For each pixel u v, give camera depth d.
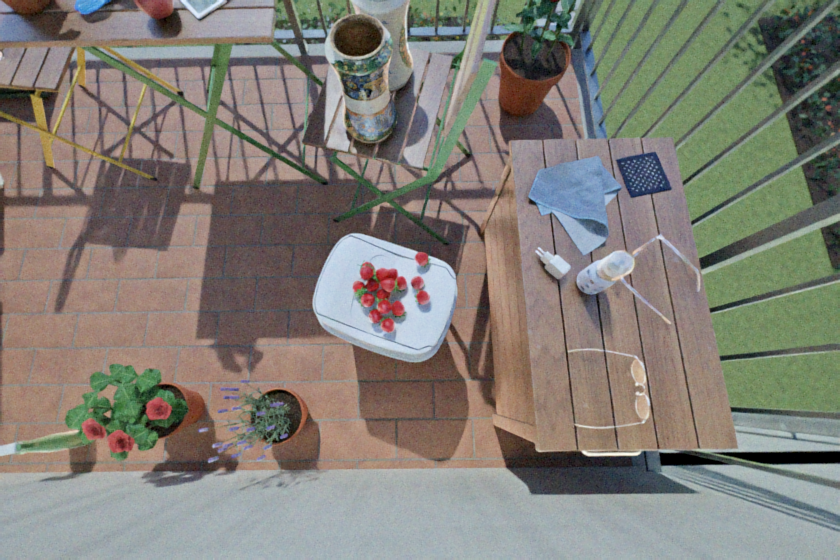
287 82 1.588
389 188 1.461
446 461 1.217
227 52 0.878
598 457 1.216
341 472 1.172
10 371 1.305
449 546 0.613
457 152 1.497
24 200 1.467
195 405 1.196
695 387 0.785
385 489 0.967
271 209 1.445
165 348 1.318
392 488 0.976
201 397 1.266
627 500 0.849
